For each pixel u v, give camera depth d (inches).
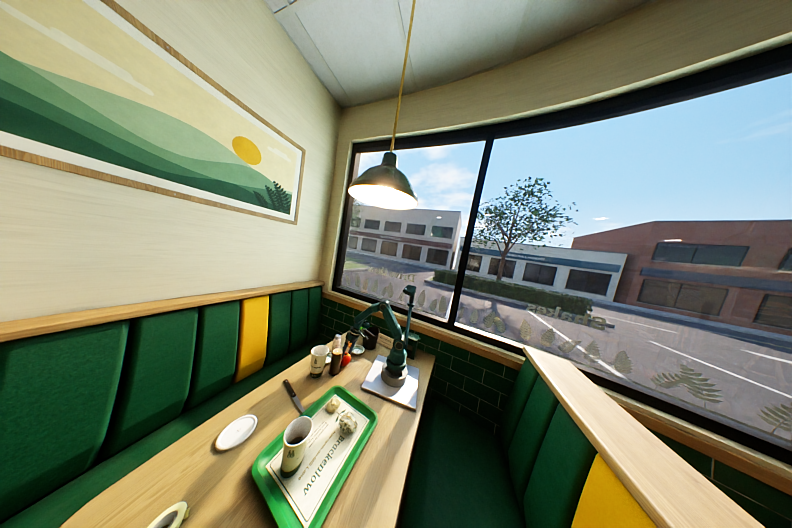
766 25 33.25
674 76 36.18
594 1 36.38
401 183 26.69
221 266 41.91
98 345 29.63
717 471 33.60
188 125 34.95
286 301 54.03
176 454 23.33
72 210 28.52
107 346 30.13
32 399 27.30
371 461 24.07
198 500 20.32
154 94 32.14
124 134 30.42
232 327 42.23
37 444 28.05
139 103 31.19
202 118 36.24
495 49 42.26
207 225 38.72
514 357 42.64
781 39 33.25
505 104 44.25
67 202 28.24
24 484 28.15
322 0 40.34
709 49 34.50
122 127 30.28
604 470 21.49
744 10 33.94
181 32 34.22
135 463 31.87
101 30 29.24
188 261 37.41
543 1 36.21
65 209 28.23
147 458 32.28
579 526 22.82
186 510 19.38
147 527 18.72
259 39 42.84
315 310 64.61
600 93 38.28
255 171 44.39
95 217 29.64
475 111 46.90
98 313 29.49
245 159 42.37
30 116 26.46
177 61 33.80
